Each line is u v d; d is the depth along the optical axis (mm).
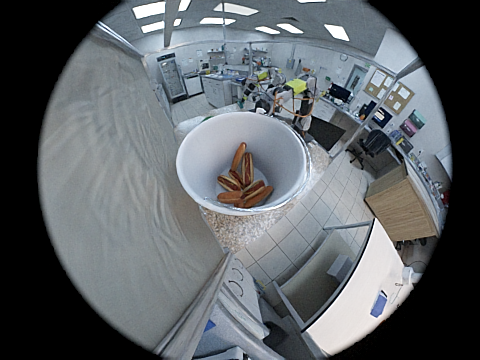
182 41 1752
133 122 155
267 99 387
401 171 553
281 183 312
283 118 358
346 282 227
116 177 78
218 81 1586
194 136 262
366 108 1104
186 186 163
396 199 560
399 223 477
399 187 516
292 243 923
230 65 1793
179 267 96
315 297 417
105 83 59
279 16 1046
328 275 524
